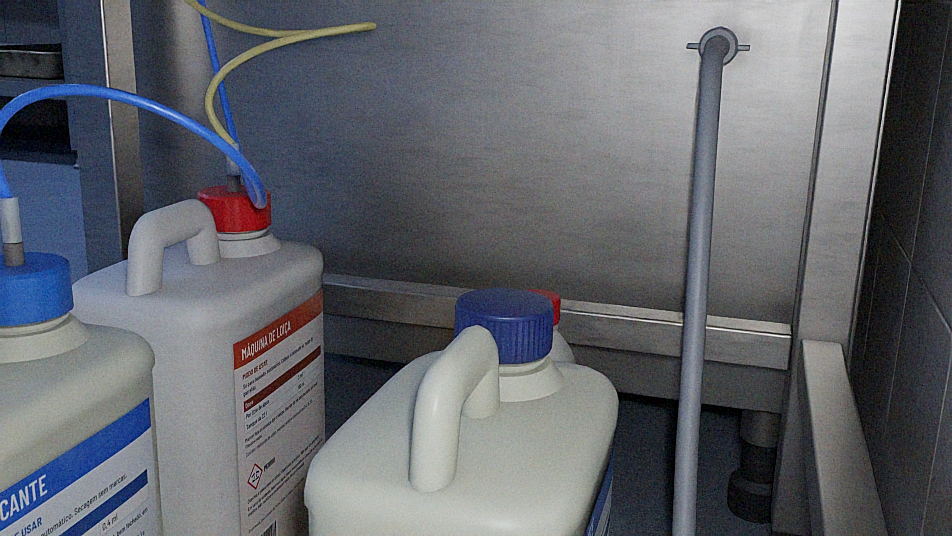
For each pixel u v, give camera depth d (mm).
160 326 597
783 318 787
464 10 797
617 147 790
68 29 823
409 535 395
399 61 824
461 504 391
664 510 884
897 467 704
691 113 767
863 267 760
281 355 679
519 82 799
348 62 837
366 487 403
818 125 691
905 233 772
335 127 856
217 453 626
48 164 2561
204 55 875
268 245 715
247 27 735
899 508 681
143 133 913
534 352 493
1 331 493
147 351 533
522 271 841
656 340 751
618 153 791
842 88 662
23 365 485
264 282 653
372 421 462
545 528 389
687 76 760
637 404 1118
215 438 622
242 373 630
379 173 856
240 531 655
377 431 451
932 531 573
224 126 887
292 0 837
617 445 1012
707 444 1021
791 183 759
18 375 473
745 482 869
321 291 739
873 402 848
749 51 743
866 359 918
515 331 485
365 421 462
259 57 860
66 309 513
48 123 3284
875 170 739
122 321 604
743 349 733
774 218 769
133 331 603
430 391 399
